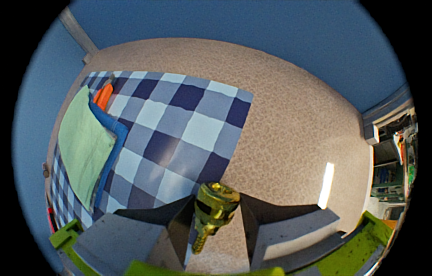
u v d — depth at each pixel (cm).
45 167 10.9
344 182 10.2
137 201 10.7
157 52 15.6
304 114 12.3
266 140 11.8
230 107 12.6
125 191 11.0
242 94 12.9
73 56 12.6
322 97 12.9
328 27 5.4
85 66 18.8
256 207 6.2
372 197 75.9
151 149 11.9
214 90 13.1
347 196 9.6
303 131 11.9
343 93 12.4
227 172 11.3
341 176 10.4
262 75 13.6
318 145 11.4
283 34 10.4
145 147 12.0
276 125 12.1
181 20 12.6
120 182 11.2
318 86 13.3
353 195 9.5
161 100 13.1
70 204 10.3
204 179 11.1
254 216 5.1
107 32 13.5
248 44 14.5
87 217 10.0
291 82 13.4
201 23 12.8
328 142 11.4
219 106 12.6
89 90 14.7
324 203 9.9
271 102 12.7
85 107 10.2
